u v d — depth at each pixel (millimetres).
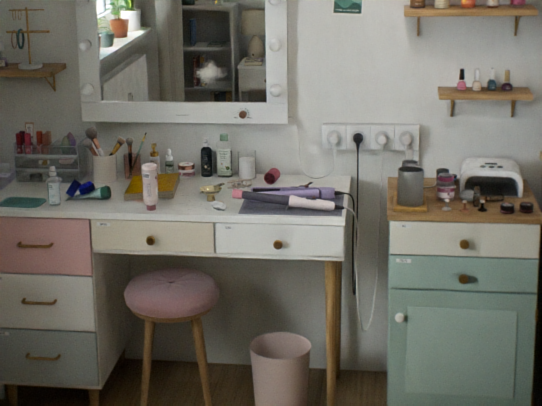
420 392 3367
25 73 3614
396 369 3367
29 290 3454
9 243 3425
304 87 3644
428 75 3562
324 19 3576
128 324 3880
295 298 3839
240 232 3280
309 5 3573
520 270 3219
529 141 3558
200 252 3339
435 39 3529
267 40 3581
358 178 3614
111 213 3330
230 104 3657
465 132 3587
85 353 3475
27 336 3497
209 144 3752
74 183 3456
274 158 3724
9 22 3769
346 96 3627
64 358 3493
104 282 3543
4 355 3529
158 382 3815
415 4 3415
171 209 3348
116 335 3710
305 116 3668
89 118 3758
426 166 3638
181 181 3659
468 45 3515
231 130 3726
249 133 3717
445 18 3507
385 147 3600
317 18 3579
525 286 3229
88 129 3708
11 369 3538
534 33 3470
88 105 3747
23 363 3524
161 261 3893
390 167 3661
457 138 3597
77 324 3454
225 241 3296
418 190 3252
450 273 3259
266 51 3591
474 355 3306
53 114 3826
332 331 3355
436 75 3557
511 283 3234
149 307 3426
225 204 3320
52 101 3814
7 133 3874
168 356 3983
